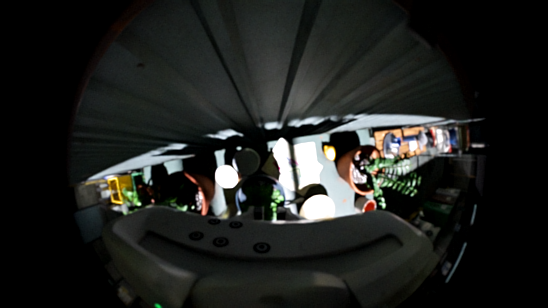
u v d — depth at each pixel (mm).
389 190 1455
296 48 122
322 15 64
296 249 52
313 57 145
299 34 98
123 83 67
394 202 1468
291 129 733
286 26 88
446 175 1544
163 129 274
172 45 70
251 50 120
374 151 420
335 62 155
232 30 78
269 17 74
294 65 154
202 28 68
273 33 97
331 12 58
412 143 972
